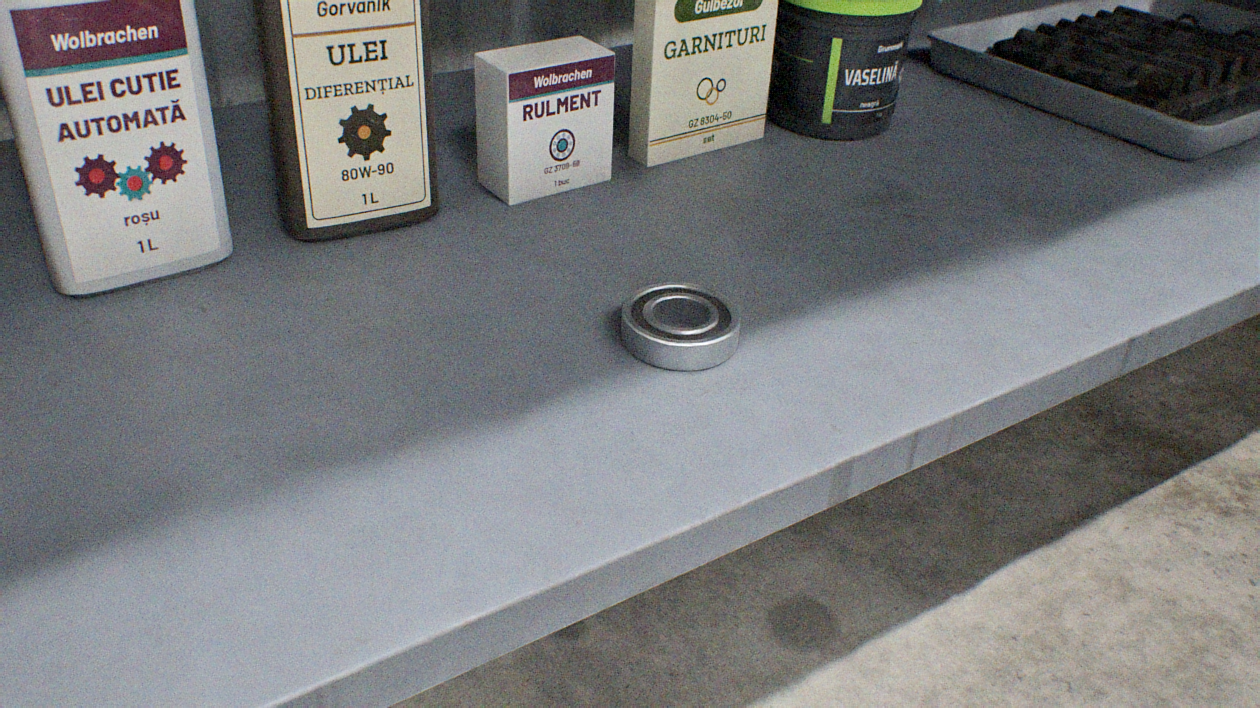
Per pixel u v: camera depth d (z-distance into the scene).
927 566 0.762
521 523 0.480
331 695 0.405
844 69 0.866
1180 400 0.956
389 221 0.718
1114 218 0.788
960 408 0.571
